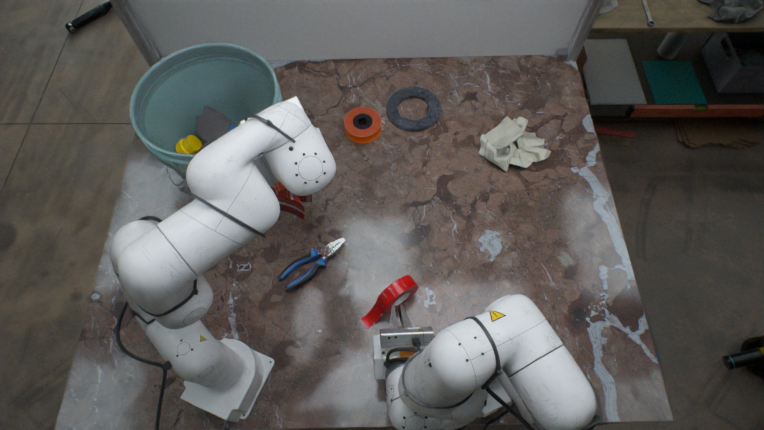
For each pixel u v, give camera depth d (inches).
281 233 45.65
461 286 43.05
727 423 68.48
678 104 84.08
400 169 48.82
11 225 84.20
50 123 94.49
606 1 62.84
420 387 23.85
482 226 45.77
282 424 37.97
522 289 42.87
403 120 50.97
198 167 21.79
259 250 44.86
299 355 40.41
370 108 50.94
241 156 22.05
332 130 51.16
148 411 38.51
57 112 95.71
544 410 21.39
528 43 54.25
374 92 53.51
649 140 91.14
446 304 42.31
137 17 50.00
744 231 82.24
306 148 23.51
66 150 91.45
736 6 62.36
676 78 86.61
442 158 49.38
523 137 49.39
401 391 26.08
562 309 42.00
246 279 43.56
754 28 61.96
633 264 79.69
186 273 21.64
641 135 91.70
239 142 22.06
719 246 81.02
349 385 39.27
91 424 38.11
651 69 87.66
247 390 36.40
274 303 42.51
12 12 109.17
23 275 79.89
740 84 82.70
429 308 42.16
